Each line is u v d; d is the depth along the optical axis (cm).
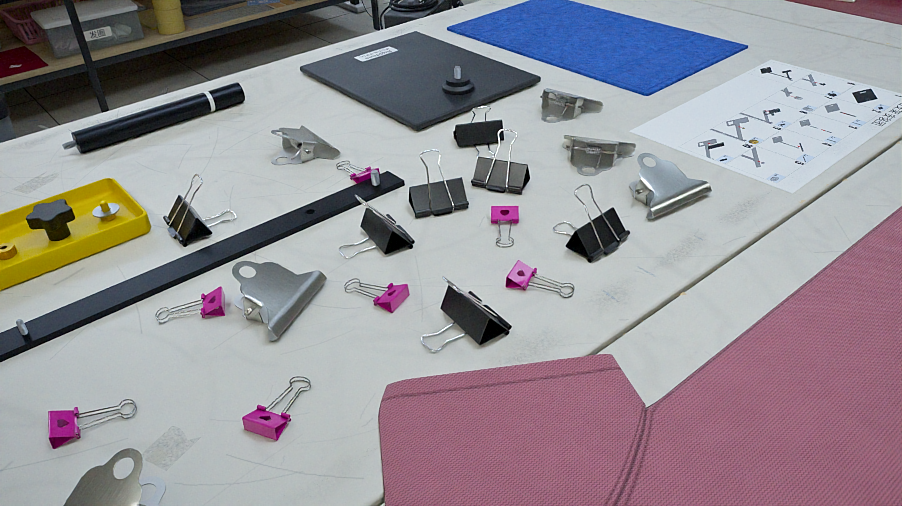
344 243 65.2
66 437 47.6
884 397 47.2
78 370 53.2
